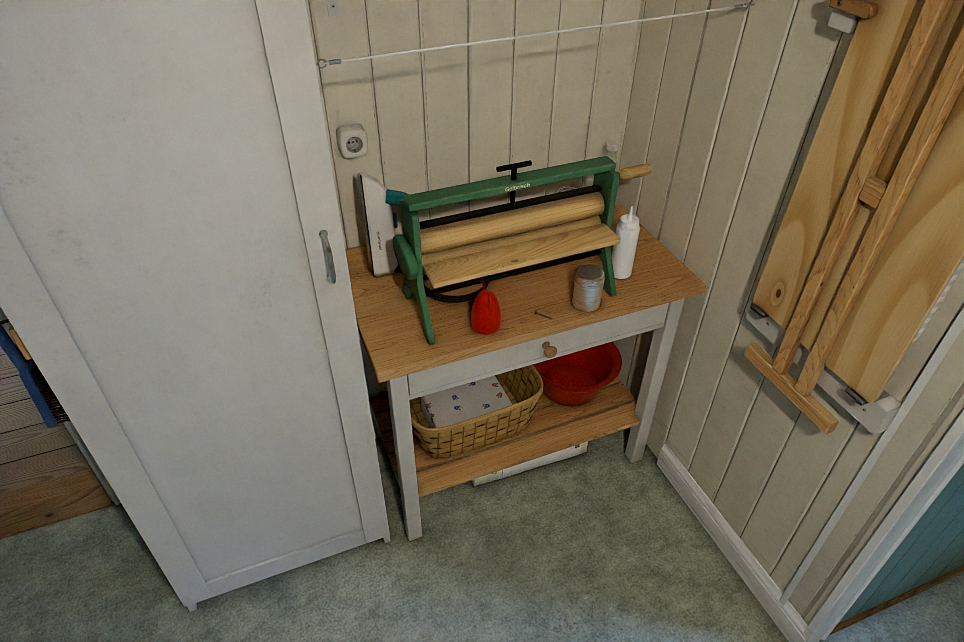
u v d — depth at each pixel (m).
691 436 1.942
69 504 2.032
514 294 1.637
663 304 1.705
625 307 1.601
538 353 1.638
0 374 2.464
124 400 1.269
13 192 0.973
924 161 1.022
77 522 1.992
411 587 1.833
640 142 1.821
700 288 1.665
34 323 1.099
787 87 1.309
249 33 0.959
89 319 1.140
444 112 1.656
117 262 1.096
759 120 1.399
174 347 1.238
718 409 1.783
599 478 2.107
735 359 1.663
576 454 2.157
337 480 1.656
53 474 2.124
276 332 1.304
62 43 0.884
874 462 1.319
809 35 1.234
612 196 1.516
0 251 1.009
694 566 1.880
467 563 1.887
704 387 1.820
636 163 1.864
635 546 1.927
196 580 1.678
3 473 2.128
